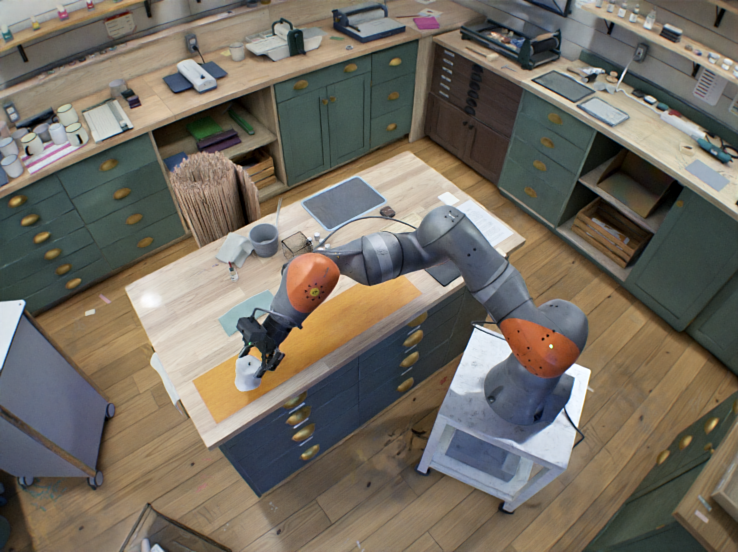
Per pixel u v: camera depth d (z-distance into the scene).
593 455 2.062
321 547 1.816
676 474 1.487
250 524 1.866
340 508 1.921
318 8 2.955
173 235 2.749
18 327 1.478
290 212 1.798
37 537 1.758
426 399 2.250
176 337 1.432
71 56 2.273
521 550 1.805
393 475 2.015
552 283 2.721
